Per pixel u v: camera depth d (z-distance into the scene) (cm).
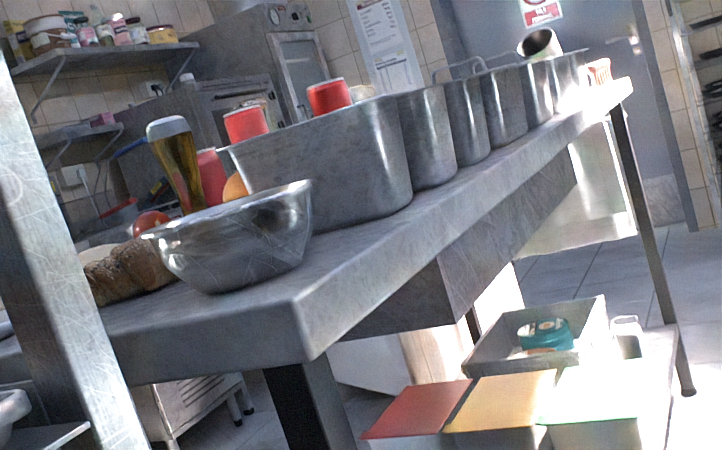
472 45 413.5
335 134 63.3
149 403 257.2
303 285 45.1
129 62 369.9
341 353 268.5
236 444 277.4
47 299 29.7
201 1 448.4
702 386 211.3
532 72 115.7
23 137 30.3
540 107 117.7
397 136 66.7
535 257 420.1
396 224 58.6
